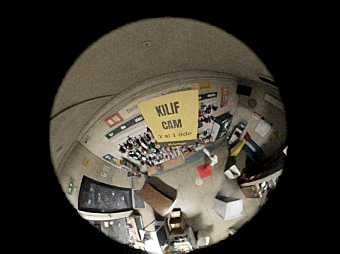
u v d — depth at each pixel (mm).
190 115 288
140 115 968
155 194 1399
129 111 869
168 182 1953
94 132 813
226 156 1893
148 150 1343
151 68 327
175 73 644
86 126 634
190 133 377
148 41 61
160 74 586
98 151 1120
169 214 1047
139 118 996
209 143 1754
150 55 156
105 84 206
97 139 928
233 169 1255
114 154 1367
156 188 1742
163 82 746
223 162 1793
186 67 475
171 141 457
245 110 1181
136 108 885
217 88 955
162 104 263
